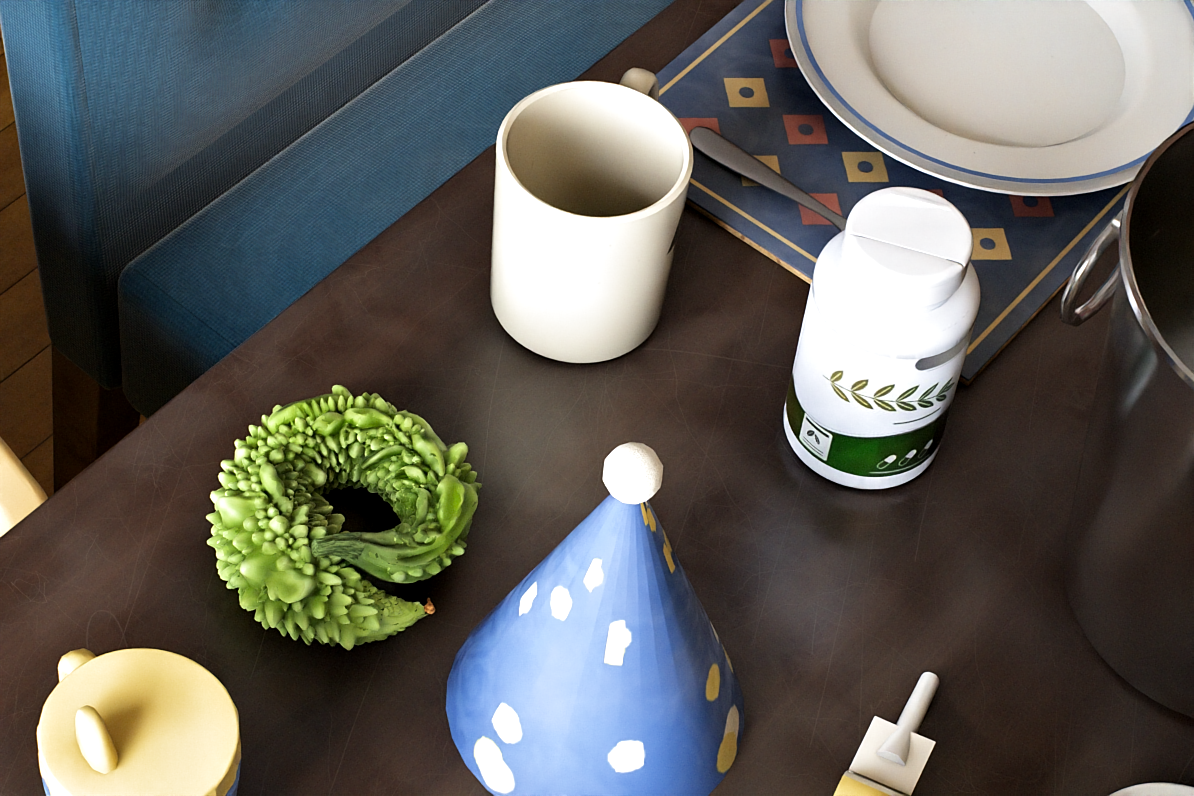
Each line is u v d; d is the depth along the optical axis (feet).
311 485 3.890
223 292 5.414
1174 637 3.766
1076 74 4.604
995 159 4.416
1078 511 3.889
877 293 3.818
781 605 3.953
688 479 4.072
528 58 5.830
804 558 4.005
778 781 3.779
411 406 4.107
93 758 3.345
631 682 3.597
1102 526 3.782
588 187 4.237
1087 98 4.572
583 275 4.015
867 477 4.055
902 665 3.910
